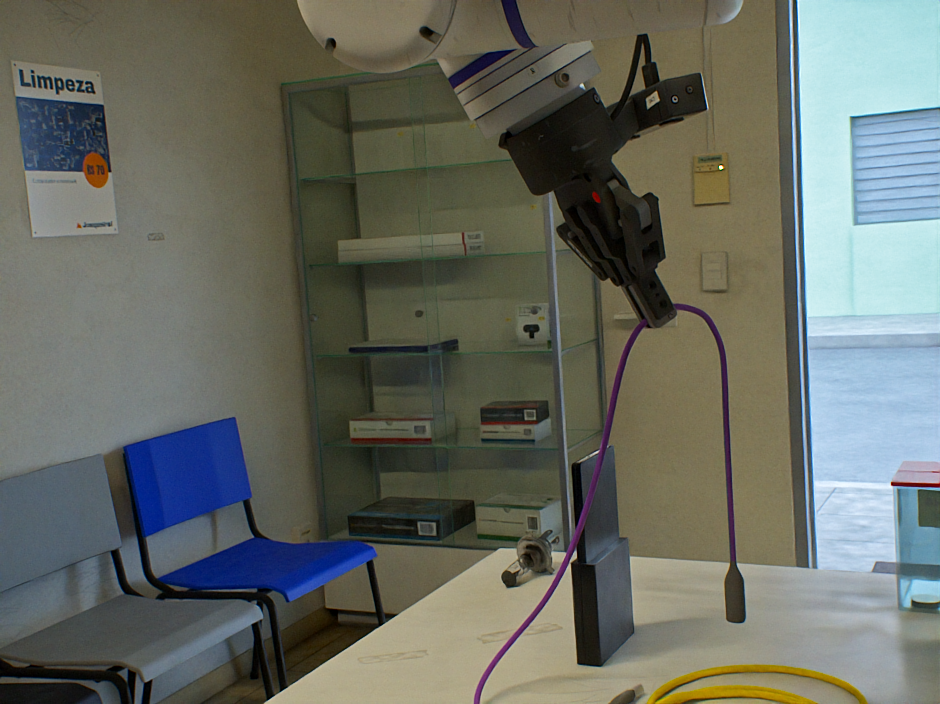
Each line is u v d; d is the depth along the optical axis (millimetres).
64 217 3099
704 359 3847
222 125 3683
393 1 689
